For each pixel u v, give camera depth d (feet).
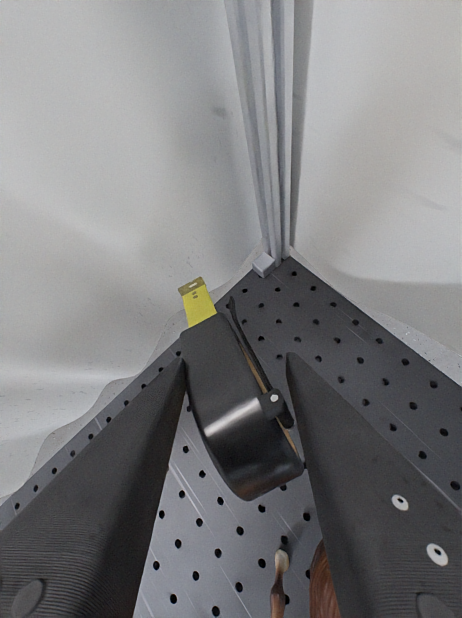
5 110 0.287
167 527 0.723
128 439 0.225
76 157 0.363
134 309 0.748
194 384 0.326
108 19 0.291
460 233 0.393
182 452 0.779
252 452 0.284
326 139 0.475
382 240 0.515
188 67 0.401
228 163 0.596
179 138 0.447
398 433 0.669
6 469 0.794
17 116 0.296
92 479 0.191
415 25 0.271
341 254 0.671
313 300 0.838
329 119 0.441
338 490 0.171
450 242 0.417
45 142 0.329
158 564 0.717
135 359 0.836
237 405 0.294
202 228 0.640
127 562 0.177
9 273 0.428
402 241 0.479
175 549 0.701
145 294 0.743
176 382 0.319
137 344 0.817
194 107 0.445
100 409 3.880
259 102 0.394
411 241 0.465
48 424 0.795
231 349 0.346
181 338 0.419
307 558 0.630
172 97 0.400
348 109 0.400
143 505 0.207
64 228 0.444
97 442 0.225
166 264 0.668
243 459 0.285
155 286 0.728
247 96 0.407
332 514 0.171
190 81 0.415
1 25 0.247
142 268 0.630
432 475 0.626
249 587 0.638
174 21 0.352
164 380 0.308
